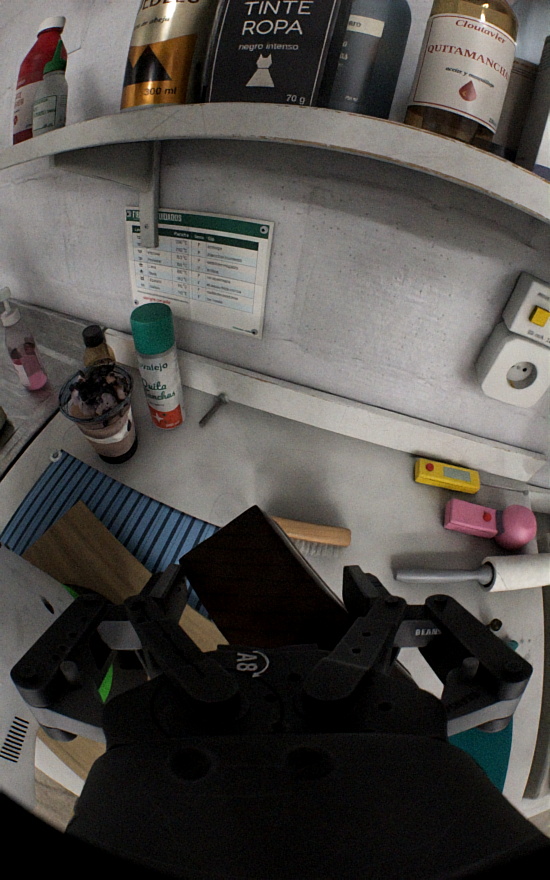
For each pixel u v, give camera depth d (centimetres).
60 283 43.5
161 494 34.6
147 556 28.4
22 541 23.7
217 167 28.7
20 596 8.5
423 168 11.7
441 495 41.9
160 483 35.6
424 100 10.7
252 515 14.5
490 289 30.9
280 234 32.7
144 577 25.7
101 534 27.5
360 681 5.3
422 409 43.4
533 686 20.3
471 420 42.7
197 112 11.5
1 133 24.3
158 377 35.4
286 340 41.5
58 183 31.3
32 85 10.9
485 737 15.6
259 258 34.5
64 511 28.7
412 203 27.6
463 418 42.8
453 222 27.8
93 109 24.0
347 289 35.2
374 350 39.3
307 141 12.0
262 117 11.4
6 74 15.6
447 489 42.8
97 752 9.0
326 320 38.3
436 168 11.5
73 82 20.6
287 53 11.1
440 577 30.2
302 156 26.9
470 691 5.3
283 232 32.5
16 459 31.6
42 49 8.5
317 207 30.0
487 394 34.1
